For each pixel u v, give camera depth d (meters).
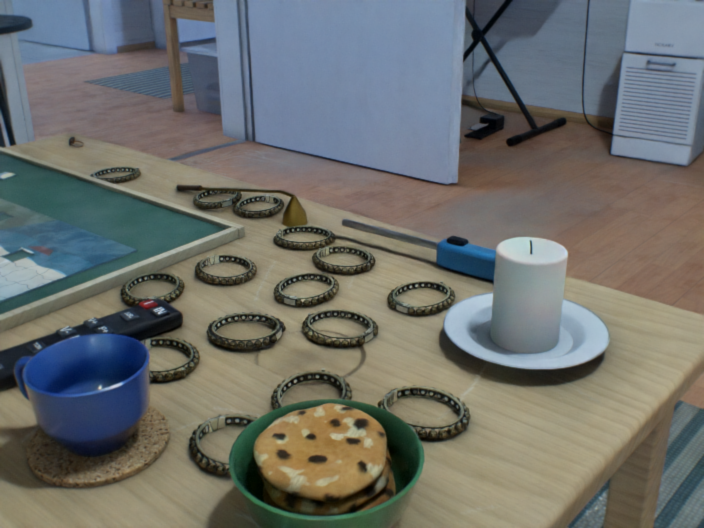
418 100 2.476
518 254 0.689
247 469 0.515
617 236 2.127
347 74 2.618
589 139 3.009
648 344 0.721
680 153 2.664
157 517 0.522
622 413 0.624
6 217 1.010
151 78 4.133
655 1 2.556
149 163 1.247
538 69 3.287
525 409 0.630
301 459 0.493
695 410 1.387
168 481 0.554
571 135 3.063
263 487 0.511
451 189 2.491
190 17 3.225
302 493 0.472
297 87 2.772
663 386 0.658
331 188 2.510
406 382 0.667
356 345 0.718
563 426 0.609
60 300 0.792
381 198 2.420
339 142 2.732
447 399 0.635
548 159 2.777
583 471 0.560
